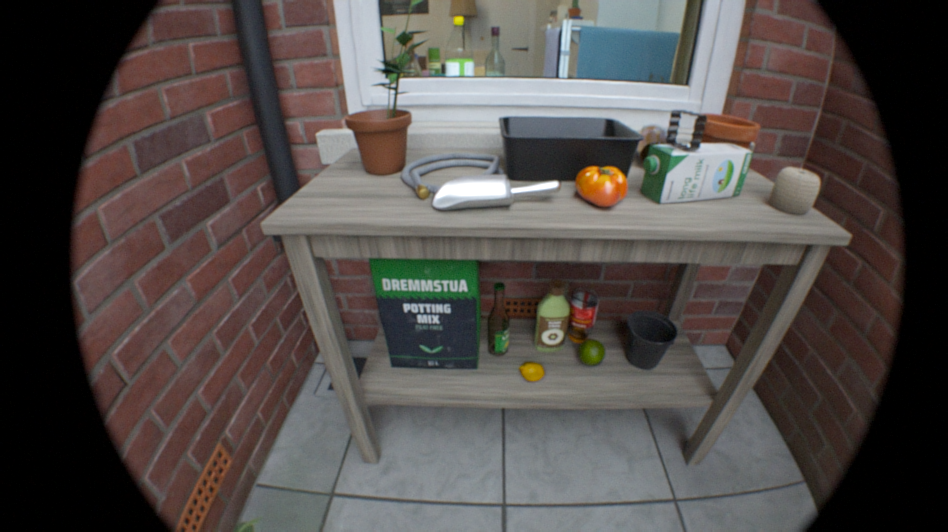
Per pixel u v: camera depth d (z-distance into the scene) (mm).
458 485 932
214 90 751
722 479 917
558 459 994
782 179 595
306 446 1010
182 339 686
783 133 931
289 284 1123
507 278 1218
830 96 839
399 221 559
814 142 921
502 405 881
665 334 974
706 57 885
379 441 1037
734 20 832
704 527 813
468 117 994
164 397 627
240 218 875
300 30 833
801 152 953
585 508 876
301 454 987
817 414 879
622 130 753
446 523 849
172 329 659
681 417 1097
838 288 845
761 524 795
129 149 544
